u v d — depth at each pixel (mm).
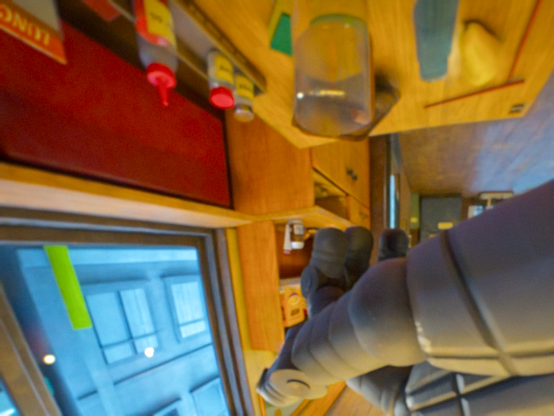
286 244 1187
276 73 436
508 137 1839
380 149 1582
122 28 512
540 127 1652
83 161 499
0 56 349
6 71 360
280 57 397
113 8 426
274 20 311
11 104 375
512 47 368
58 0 416
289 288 1249
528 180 2807
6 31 348
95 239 636
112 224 639
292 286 1273
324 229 77
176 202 642
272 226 1034
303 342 52
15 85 374
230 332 1173
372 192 1702
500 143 1950
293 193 954
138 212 626
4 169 331
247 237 1087
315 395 62
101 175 540
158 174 674
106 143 534
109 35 512
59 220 524
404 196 2619
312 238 1795
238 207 1049
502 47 370
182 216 736
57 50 203
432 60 409
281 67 421
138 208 590
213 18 312
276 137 893
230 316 1140
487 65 357
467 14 316
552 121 1561
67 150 467
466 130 1779
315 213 961
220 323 1137
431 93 504
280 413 1629
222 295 1099
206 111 820
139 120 594
